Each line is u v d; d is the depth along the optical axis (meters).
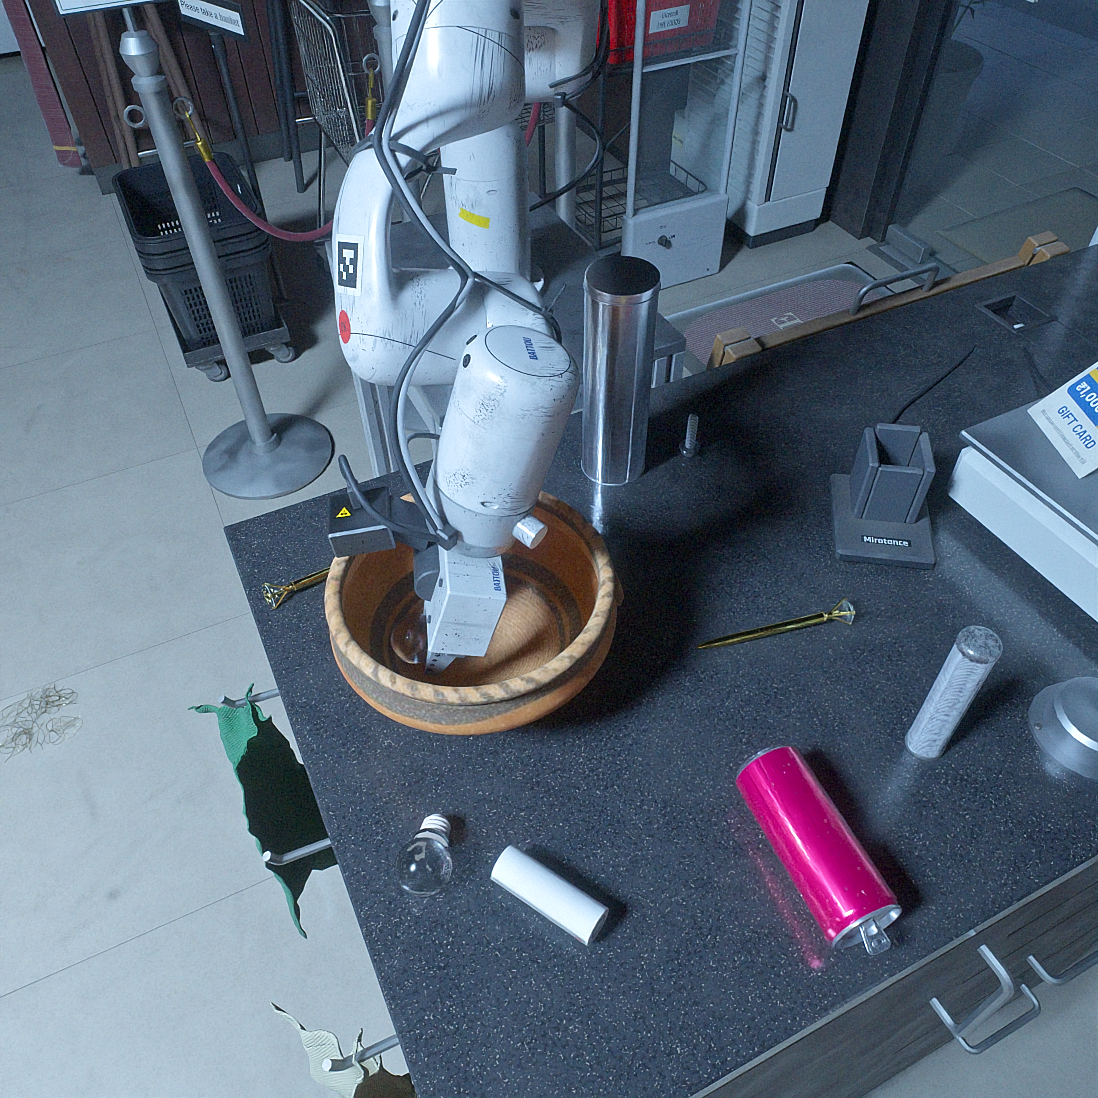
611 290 0.774
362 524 0.612
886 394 1.025
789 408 1.011
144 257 2.204
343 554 0.622
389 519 0.615
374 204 0.539
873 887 0.592
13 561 2.088
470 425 0.555
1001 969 0.702
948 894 0.642
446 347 0.575
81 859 1.604
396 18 0.567
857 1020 0.676
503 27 0.555
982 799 0.691
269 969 1.474
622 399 0.849
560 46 0.880
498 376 0.531
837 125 2.792
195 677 1.864
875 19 2.658
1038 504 0.802
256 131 3.392
